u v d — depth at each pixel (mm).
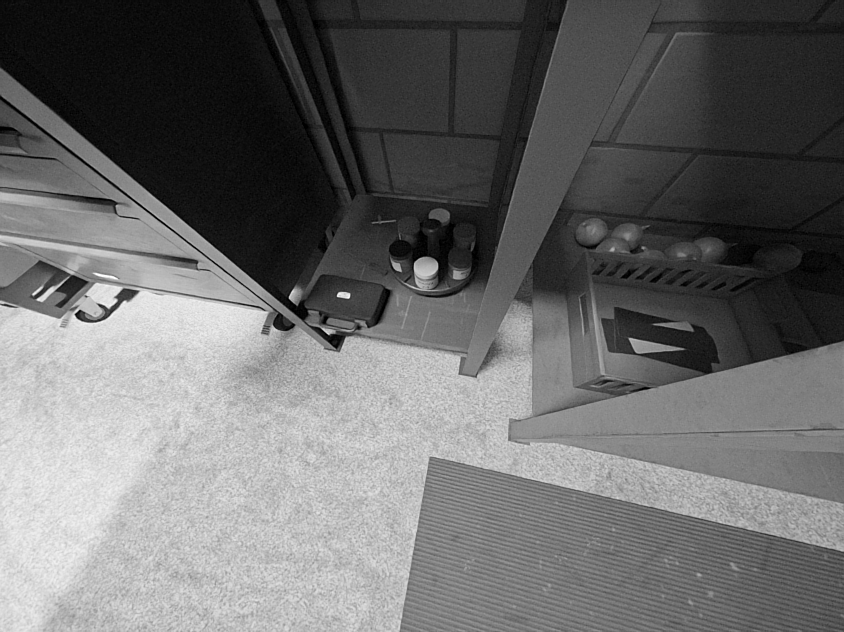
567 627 488
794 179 597
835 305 597
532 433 495
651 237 746
